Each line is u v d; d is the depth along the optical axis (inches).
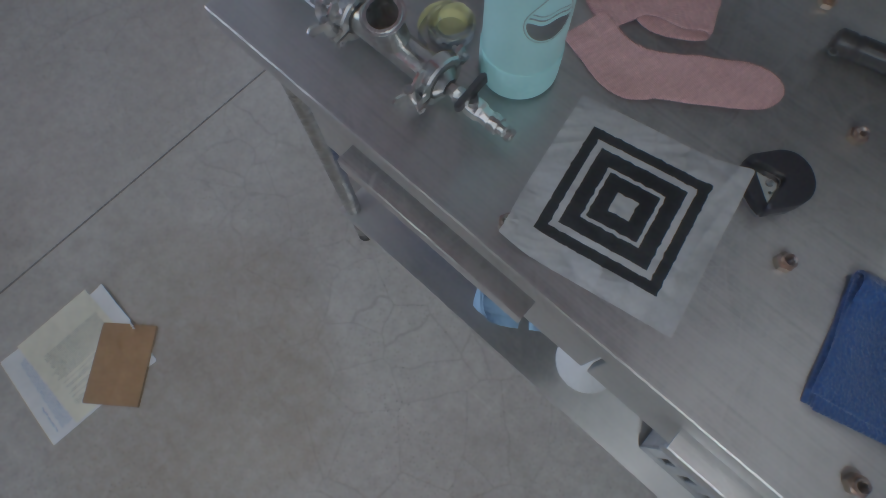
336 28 24.49
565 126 24.59
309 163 63.71
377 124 24.86
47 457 54.12
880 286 21.20
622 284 22.27
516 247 22.89
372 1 22.33
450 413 54.68
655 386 21.03
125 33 70.01
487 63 23.63
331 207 61.92
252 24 26.74
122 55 68.96
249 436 54.36
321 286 59.04
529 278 22.46
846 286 22.11
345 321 57.80
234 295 58.92
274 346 57.11
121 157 64.42
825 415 20.28
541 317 26.83
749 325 21.69
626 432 46.41
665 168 23.85
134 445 54.31
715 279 22.30
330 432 54.33
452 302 50.21
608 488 52.26
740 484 22.08
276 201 62.28
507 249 22.87
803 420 20.54
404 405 55.00
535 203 23.38
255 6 27.07
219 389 55.85
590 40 25.92
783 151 22.77
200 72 67.94
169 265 60.12
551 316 25.41
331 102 25.27
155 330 57.74
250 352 56.97
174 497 52.75
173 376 56.35
